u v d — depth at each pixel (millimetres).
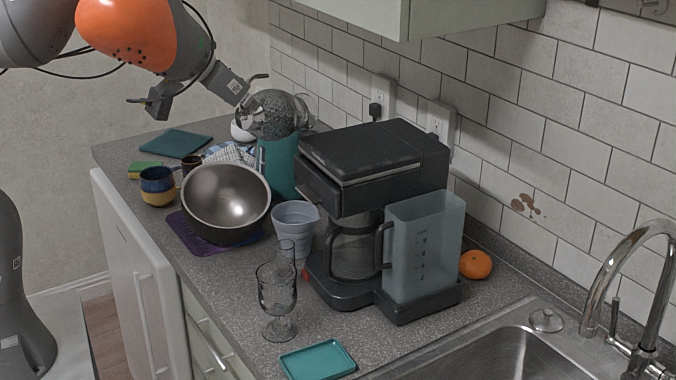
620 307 1235
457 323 1288
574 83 1193
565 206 1287
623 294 1222
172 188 1657
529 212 1375
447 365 1228
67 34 1015
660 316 1059
